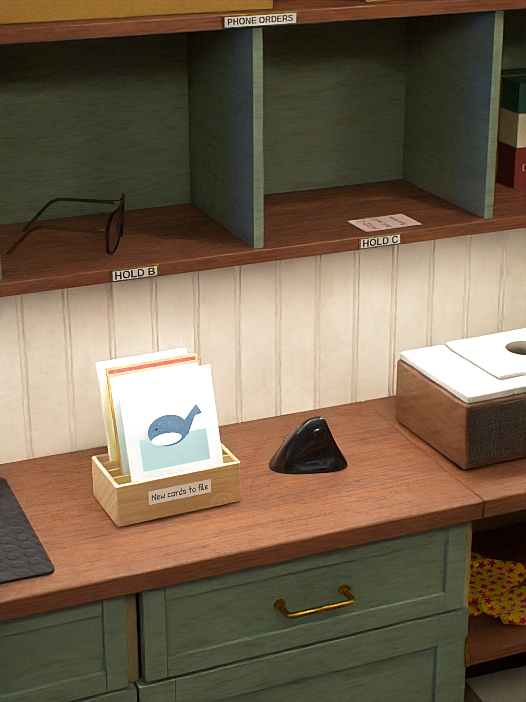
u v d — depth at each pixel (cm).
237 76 179.4
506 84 207.9
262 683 193.4
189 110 198.1
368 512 191.8
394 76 209.2
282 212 198.6
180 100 197.6
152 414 190.0
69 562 179.7
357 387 226.2
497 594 223.0
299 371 221.0
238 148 182.7
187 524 188.9
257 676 192.6
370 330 223.5
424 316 226.6
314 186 210.2
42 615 176.4
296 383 221.6
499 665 252.3
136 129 196.6
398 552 195.6
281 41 200.4
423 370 209.0
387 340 225.4
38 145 192.0
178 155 200.3
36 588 173.8
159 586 179.2
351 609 195.8
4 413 204.2
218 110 187.4
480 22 188.4
